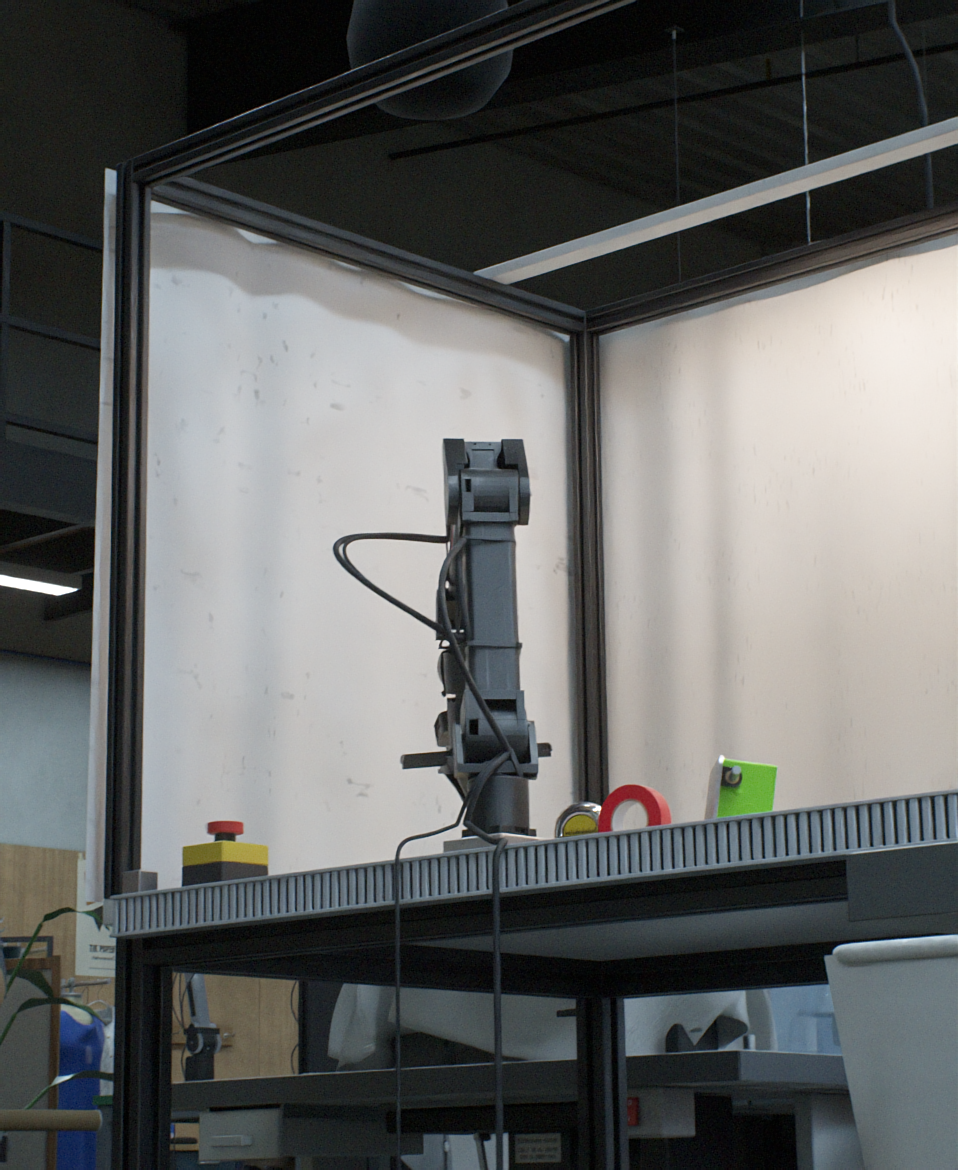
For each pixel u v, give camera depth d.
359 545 3.453
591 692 3.673
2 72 15.513
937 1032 1.335
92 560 13.869
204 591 3.253
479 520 2.839
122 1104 2.994
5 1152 5.459
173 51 16.481
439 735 3.176
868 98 16.883
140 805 3.073
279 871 3.259
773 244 20.315
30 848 14.779
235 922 2.853
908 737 3.362
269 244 3.428
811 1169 3.806
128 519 3.126
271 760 3.283
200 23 16.358
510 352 3.719
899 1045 1.351
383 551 3.483
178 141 3.164
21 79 15.603
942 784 3.330
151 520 3.221
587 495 3.731
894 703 3.380
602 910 2.573
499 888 2.575
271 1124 4.187
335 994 7.748
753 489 3.592
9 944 14.470
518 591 3.652
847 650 3.447
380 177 17.604
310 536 3.393
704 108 17.231
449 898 2.652
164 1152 2.989
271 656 3.312
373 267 3.517
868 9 12.852
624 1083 3.553
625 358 3.787
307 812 3.322
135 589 3.125
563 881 2.557
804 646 3.512
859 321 3.514
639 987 3.508
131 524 3.128
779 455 3.581
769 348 3.616
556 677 3.700
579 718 3.680
